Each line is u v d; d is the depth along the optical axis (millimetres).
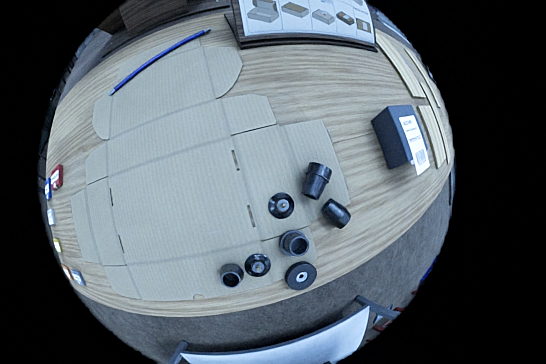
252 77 359
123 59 382
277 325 923
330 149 328
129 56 383
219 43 381
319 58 377
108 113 342
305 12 316
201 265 287
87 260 273
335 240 300
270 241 297
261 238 298
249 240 297
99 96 357
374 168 326
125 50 392
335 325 719
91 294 250
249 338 896
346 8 288
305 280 274
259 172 319
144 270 281
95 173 314
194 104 343
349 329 688
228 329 914
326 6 294
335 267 289
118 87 347
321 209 302
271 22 335
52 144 333
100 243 285
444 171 331
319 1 283
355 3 256
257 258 285
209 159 322
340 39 368
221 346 871
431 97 380
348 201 310
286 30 355
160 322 898
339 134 338
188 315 267
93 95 360
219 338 892
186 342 847
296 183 316
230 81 353
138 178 314
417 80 406
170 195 309
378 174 324
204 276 284
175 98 346
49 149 330
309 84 359
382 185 319
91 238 286
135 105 344
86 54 425
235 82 356
